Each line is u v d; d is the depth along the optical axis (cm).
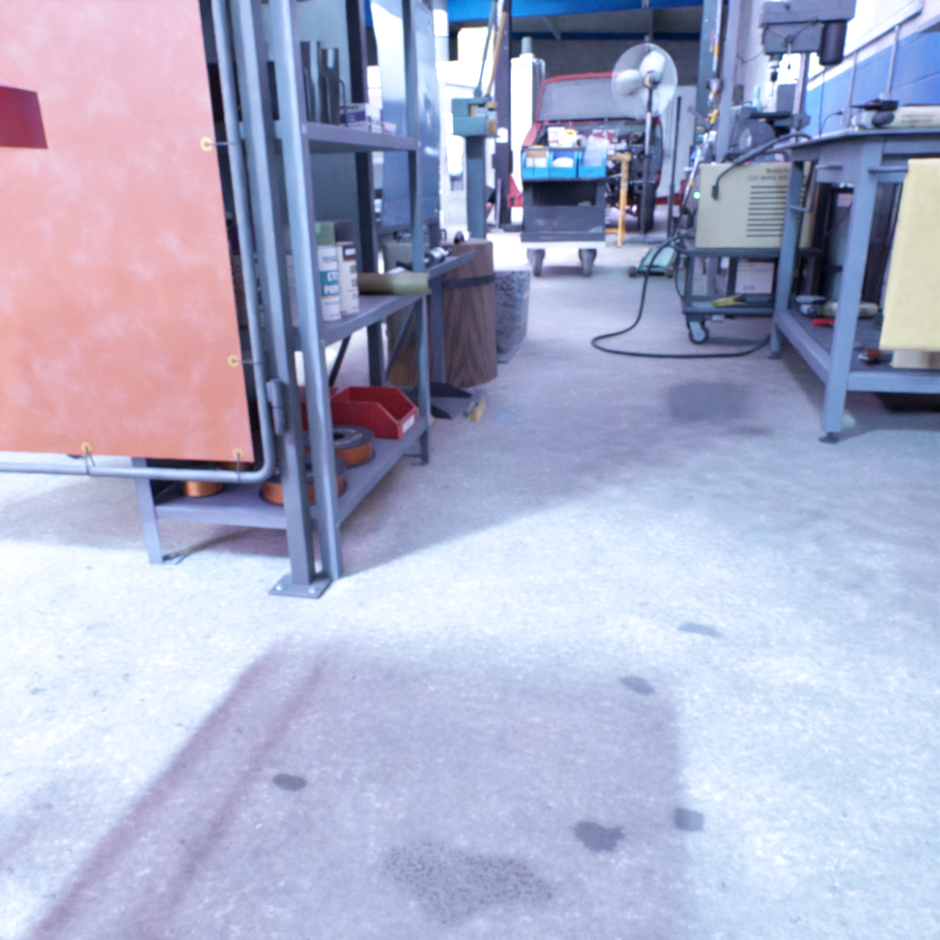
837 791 109.1
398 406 229.3
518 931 89.7
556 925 90.3
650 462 235.1
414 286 201.2
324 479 161.3
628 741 119.4
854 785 110.1
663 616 153.0
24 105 69.3
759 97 952.9
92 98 136.6
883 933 88.7
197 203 140.0
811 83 688.6
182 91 133.8
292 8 133.3
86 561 179.9
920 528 188.5
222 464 189.4
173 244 143.3
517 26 2068.5
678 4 1556.1
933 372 241.2
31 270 149.5
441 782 112.0
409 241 318.3
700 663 138.1
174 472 158.8
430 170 271.7
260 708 128.5
